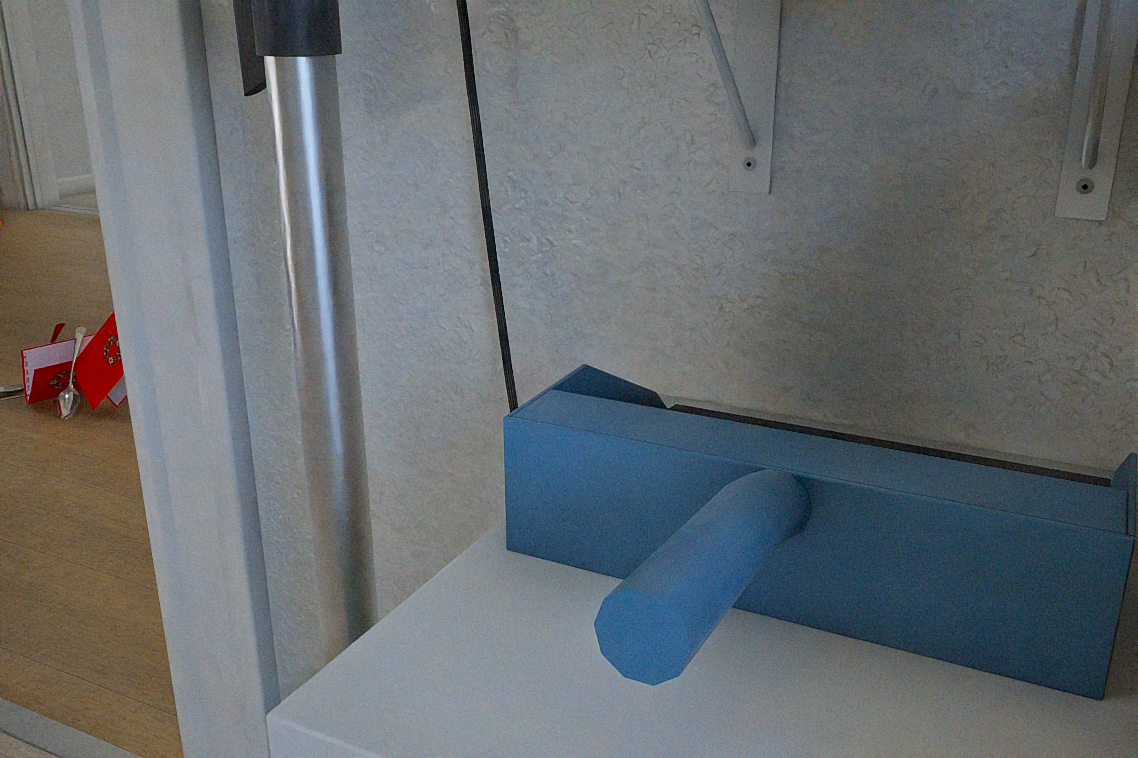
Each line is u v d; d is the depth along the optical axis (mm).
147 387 806
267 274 732
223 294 743
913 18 497
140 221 756
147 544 1606
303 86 521
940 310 532
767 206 556
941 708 346
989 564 351
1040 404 524
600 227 604
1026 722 339
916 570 364
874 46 508
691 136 563
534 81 595
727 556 300
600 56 573
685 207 577
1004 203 503
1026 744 329
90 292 2963
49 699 1254
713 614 282
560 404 437
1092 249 492
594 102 583
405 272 677
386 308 693
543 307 638
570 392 472
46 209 4109
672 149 570
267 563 825
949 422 548
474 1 597
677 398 610
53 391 2165
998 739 331
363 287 697
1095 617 341
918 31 497
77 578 1514
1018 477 369
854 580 376
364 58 642
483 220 621
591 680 361
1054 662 351
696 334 598
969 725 338
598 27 568
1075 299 502
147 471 834
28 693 1265
